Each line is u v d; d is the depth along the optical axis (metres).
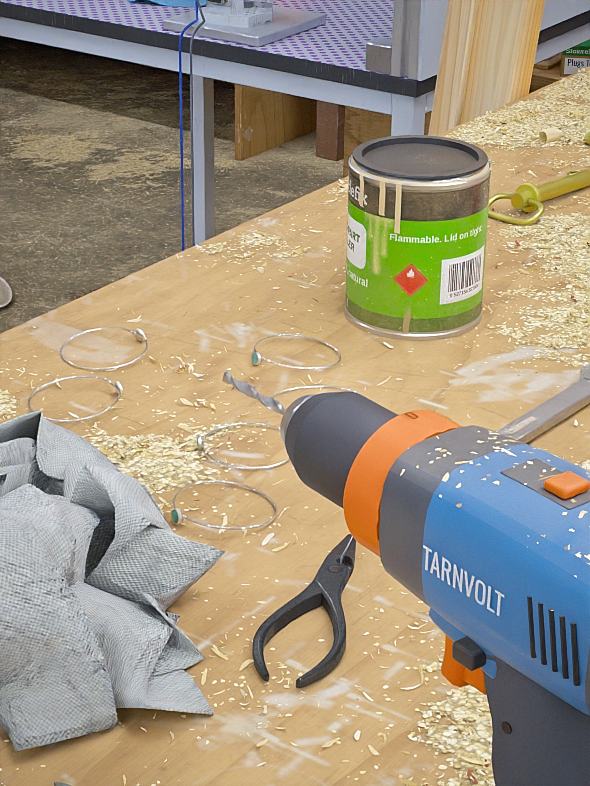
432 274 1.323
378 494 0.643
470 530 0.602
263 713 0.910
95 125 4.829
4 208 4.208
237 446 1.182
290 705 0.916
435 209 1.300
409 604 1.006
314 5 2.565
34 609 0.877
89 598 0.935
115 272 3.840
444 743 0.888
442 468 0.623
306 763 0.872
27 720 0.878
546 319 1.385
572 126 1.852
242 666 0.944
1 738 0.888
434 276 1.324
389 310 1.340
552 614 0.575
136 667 0.910
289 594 1.014
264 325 1.369
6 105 4.994
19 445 1.031
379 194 1.306
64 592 0.883
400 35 2.192
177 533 1.076
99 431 1.200
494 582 0.595
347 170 3.391
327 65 2.272
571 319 1.386
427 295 1.330
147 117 4.903
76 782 0.857
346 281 1.377
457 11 1.925
